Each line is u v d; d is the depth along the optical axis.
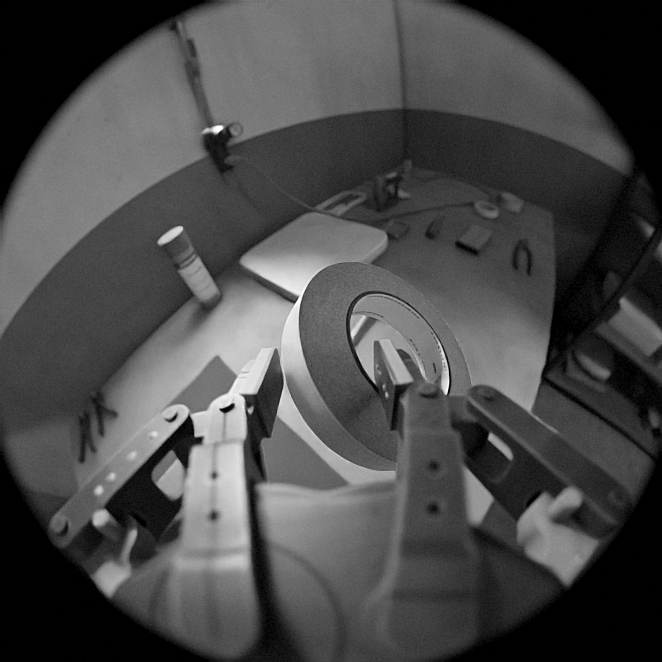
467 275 0.554
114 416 0.441
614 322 0.579
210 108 0.422
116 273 0.473
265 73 0.445
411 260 0.613
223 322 0.574
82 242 0.357
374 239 0.626
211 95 0.397
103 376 0.537
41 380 0.347
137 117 0.300
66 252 0.330
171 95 0.323
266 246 0.685
